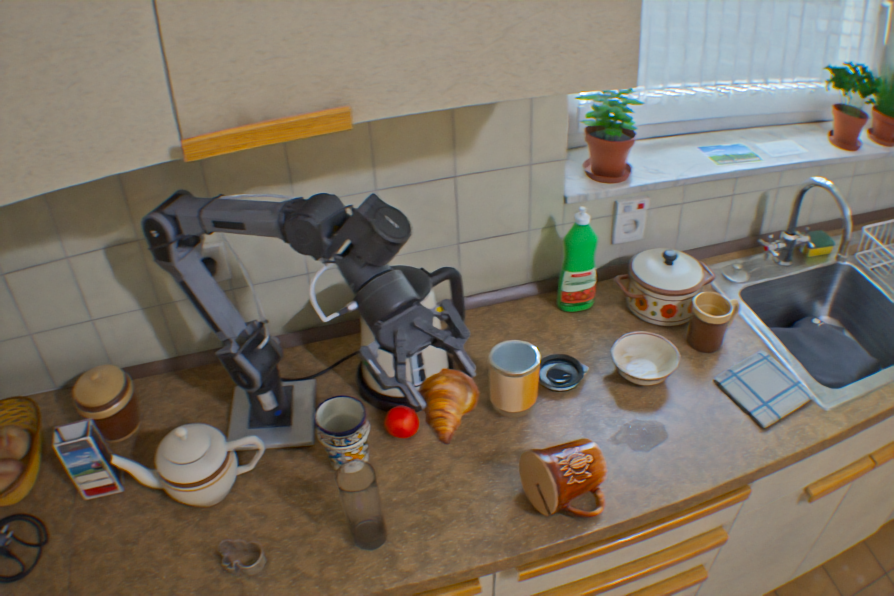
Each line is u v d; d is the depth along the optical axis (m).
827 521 1.414
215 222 0.916
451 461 1.107
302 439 1.140
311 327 1.369
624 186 1.375
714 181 1.441
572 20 0.791
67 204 1.057
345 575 0.936
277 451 1.134
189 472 0.967
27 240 1.066
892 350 1.387
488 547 0.969
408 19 0.739
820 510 1.342
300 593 0.911
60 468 1.092
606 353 1.297
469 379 0.847
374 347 0.848
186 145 0.721
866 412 1.111
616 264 1.502
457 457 1.113
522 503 1.031
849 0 1.408
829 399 1.147
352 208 0.888
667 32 1.345
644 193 1.406
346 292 1.344
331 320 1.373
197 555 0.959
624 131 1.395
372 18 0.726
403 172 1.224
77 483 1.009
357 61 0.753
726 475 1.039
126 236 1.131
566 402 1.201
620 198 1.396
